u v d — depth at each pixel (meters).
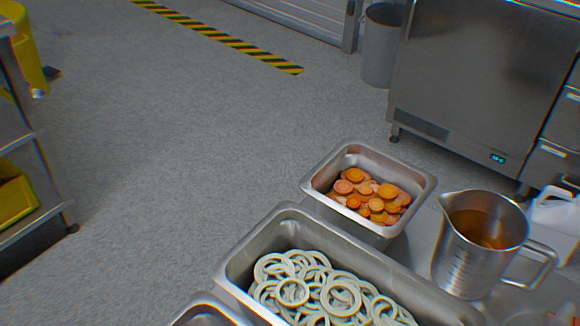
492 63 1.764
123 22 3.158
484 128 1.929
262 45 3.005
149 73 2.743
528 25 1.616
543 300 0.741
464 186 2.177
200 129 2.403
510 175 2.003
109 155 2.247
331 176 0.829
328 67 2.849
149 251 1.868
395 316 0.653
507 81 1.766
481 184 2.189
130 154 2.257
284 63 2.863
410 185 0.811
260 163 2.241
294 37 3.089
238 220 1.993
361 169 0.860
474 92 1.871
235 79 2.728
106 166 2.195
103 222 1.962
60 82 2.652
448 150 2.350
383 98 2.643
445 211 0.712
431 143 2.383
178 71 2.767
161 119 2.450
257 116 2.493
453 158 2.309
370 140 2.385
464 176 2.223
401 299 0.672
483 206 0.736
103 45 2.944
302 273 0.691
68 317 1.660
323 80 2.749
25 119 1.533
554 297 0.746
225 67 2.813
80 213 1.992
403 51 1.966
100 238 1.905
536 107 1.752
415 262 0.784
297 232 0.744
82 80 2.673
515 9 1.614
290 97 2.621
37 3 3.310
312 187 0.760
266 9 3.209
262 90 2.660
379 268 0.675
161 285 1.762
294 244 0.760
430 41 1.868
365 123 2.480
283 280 0.674
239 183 2.145
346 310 0.644
